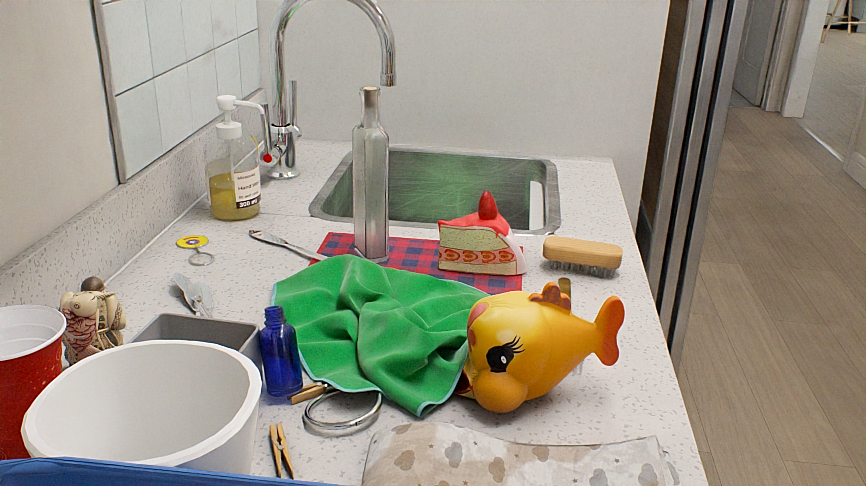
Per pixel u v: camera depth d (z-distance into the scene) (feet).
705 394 7.521
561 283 3.002
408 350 2.342
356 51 4.440
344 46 4.437
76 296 2.175
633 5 4.161
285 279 2.907
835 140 15.706
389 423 2.197
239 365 1.585
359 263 2.835
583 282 3.035
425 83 4.467
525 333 2.137
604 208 3.764
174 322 2.345
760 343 8.418
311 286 2.820
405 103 4.529
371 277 2.831
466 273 3.055
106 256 2.909
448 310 2.748
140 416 1.659
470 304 2.778
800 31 16.690
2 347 2.030
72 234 2.673
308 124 4.653
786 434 6.994
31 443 1.336
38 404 1.436
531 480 1.969
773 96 17.618
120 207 2.985
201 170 3.728
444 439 1.996
